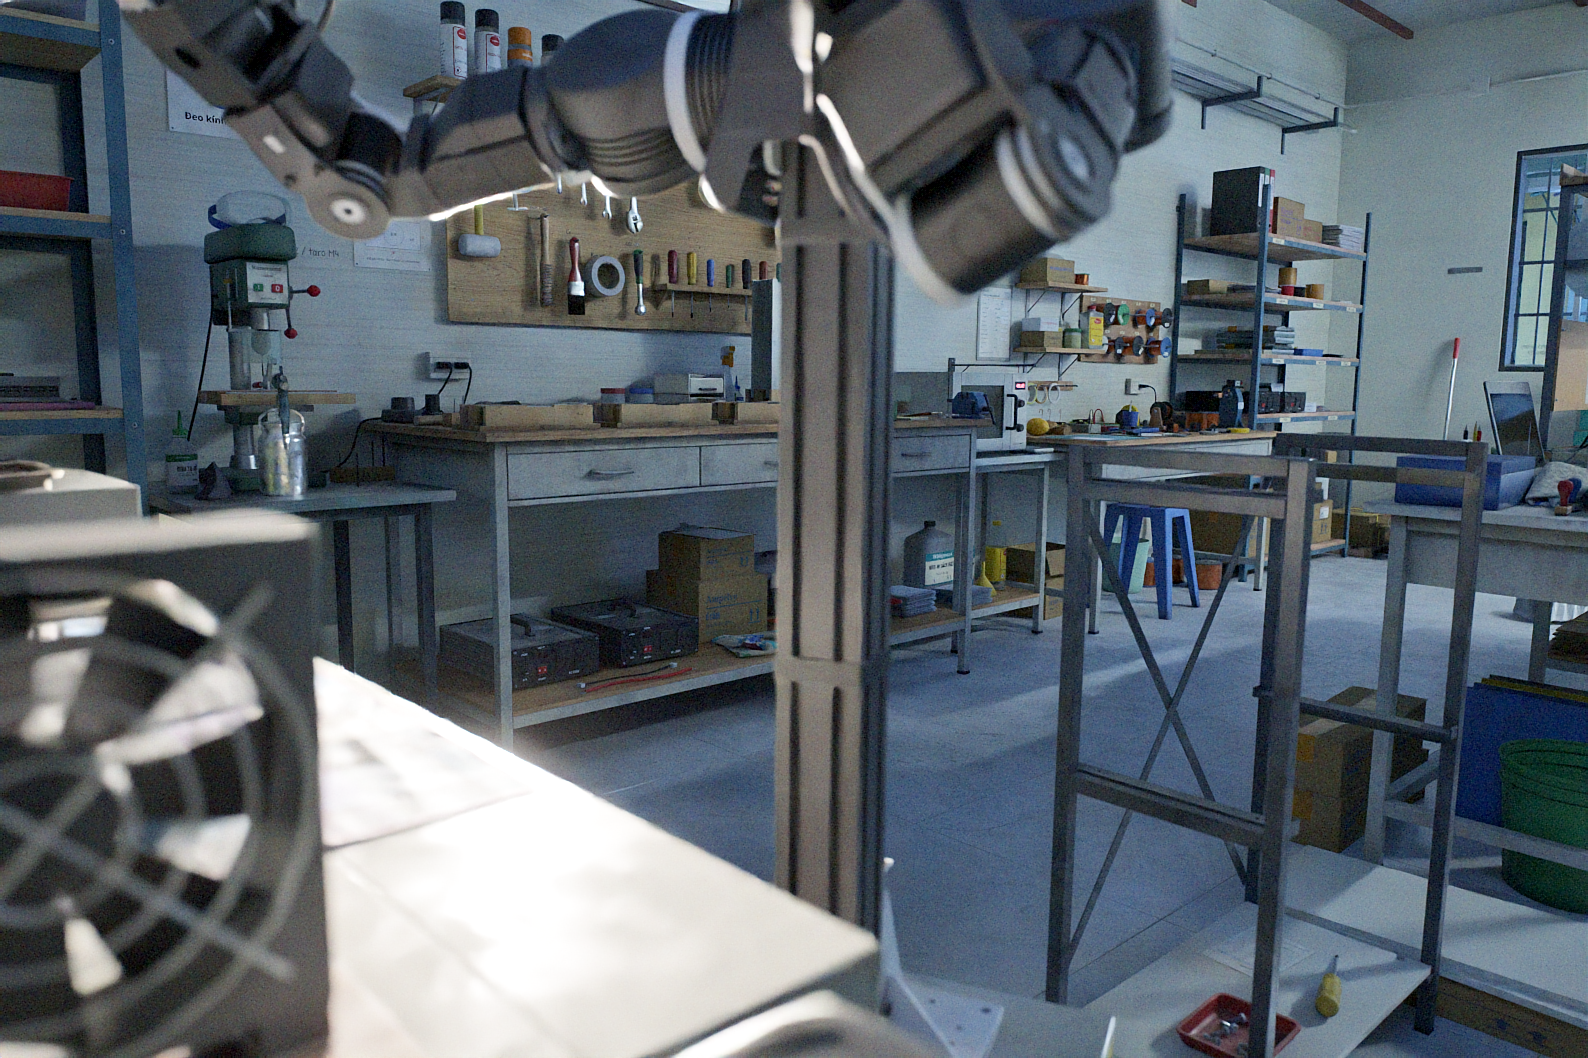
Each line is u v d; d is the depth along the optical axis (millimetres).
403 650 3063
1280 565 1823
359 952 357
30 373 2485
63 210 2221
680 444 2886
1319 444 1761
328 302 2905
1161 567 4700
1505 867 2232
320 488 2541
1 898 239
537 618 3142
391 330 3024
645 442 2812
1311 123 6185
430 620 2582
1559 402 3120
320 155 779
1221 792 2724
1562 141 6016
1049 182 472
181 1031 261
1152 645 4227
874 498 749
